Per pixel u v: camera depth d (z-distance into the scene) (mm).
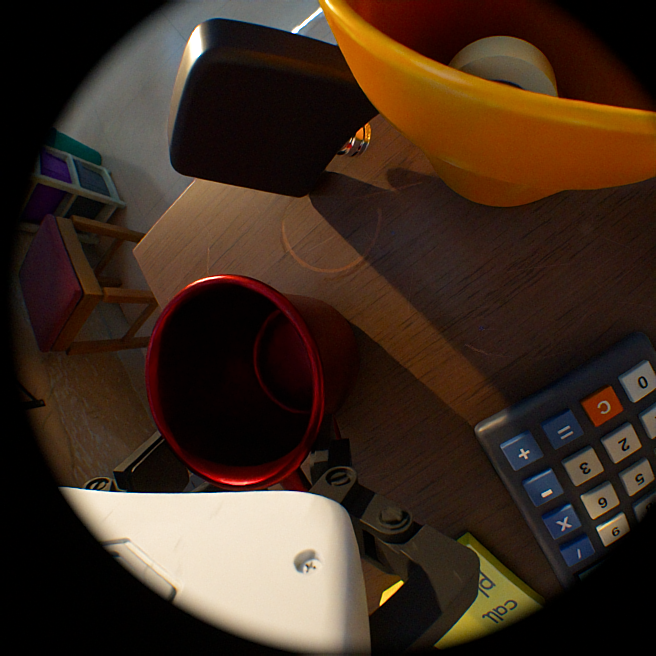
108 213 1221
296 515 65
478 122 61
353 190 195
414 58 57
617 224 156
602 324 157
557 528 141
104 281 1162
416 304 183
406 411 182
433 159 135
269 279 208
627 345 141
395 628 54
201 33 93
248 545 57
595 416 140
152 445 122
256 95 116
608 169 64
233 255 216
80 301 768
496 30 144
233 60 95
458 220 178
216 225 221
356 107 136
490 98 54
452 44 149
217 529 61
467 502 171
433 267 181
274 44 102
